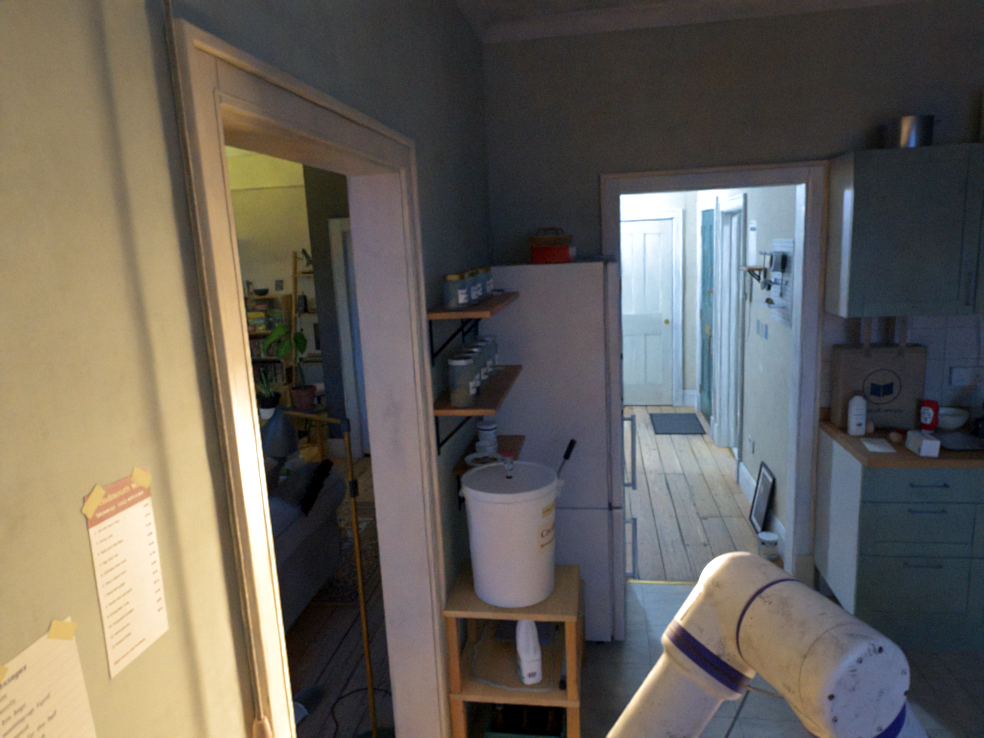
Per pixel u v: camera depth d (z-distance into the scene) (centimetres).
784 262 349.7
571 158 323.2
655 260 699.4
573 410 283.9
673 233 690.0
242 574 90.9
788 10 296.3
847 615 80.4
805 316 319.4
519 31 313.6
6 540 60.7
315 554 345.1
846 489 292.9
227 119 99.8
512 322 280.6
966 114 294.7
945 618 280.3
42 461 64.8
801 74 301.4
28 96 64.0
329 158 147.5
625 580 360.6
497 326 281.9
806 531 339.1
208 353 91.9
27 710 62.4
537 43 315.6
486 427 263.1
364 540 426.3
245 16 104.1
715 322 581.9
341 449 599.2
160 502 81.9
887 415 306.0
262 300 706.0
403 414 195.9
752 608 86.7
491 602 213.1
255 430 100.9
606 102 316.0
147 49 81.2
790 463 344.0
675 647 93.4
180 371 86.3
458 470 238.7
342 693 281.4
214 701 92.2
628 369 725.5
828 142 305.1
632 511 452.3
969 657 284.3
